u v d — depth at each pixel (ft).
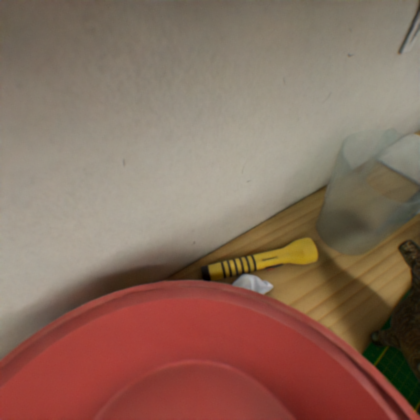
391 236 1.184
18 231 0.537
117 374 0.758
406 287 1.015
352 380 0.518
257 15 0.512
